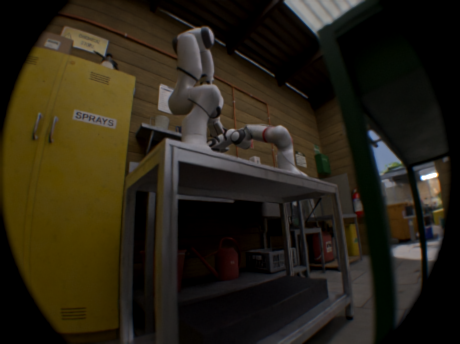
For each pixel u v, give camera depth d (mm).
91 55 1589
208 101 852
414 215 3759
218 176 850
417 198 699
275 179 809
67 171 957
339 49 306
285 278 1166
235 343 597
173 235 477
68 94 1032
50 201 879
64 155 963
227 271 1510
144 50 1946
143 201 1447
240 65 2929
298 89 4023
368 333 811
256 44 2963
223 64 2682
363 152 259
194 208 1732
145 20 2039
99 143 1090
